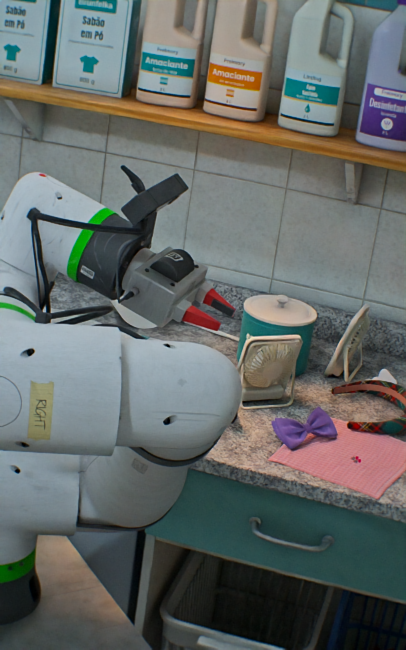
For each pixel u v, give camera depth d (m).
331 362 2.067
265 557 1.804
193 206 2.270
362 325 2.052
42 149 2.324
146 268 1.333
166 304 1.319
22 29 2.102
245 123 2.017
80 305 2.266
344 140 1.999
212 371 1.003
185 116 2.005
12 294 1.217
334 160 2.151
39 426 0.964
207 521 1.812
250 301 2.088
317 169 2.167
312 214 2.202
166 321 1.338
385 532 1.724
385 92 1.936
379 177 2.136
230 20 1.974
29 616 1.416
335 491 1.689
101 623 1.425
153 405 0.986
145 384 0.985
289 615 2.552
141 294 1.328
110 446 0.991
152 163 2.264
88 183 2.320
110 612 1.451
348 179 2.036
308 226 2.213
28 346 0.968
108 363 0.974
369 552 1.745
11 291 1.113
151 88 2.060
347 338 2.044
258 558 1.809
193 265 1.374
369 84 1.948
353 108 2.104
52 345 0.974
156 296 1.321
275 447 1.797
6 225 1.372
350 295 2.237
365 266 2.207
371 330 2.228
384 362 2.195
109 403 0.968
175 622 1.948
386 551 1.735
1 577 1.370
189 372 0.997
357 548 1.748
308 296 2.265
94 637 1.395
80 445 0.987
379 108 1.950
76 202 1.367
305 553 1.780
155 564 1.932
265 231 2.244
